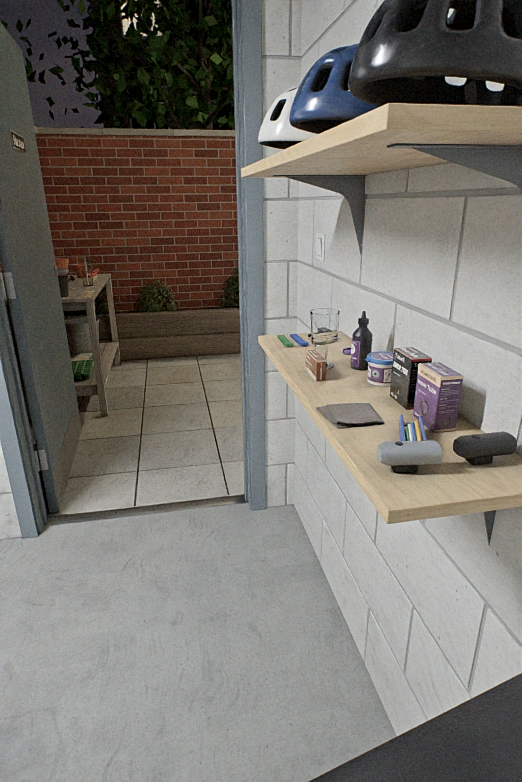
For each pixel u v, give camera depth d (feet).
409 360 2.917
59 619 5.548
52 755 4.177
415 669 3.809
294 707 4.553
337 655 5.072
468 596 3.000
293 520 7.237
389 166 3.066
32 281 7.071
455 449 2.373
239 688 4.737
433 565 3.400
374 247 3.955
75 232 14.579
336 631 5.356
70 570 6.291
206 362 14.495
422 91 2.224
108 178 14.243
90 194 14.315
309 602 5.748
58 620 5.535
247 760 4.124
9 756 4.172
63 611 5.657
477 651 2.970
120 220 14.710
